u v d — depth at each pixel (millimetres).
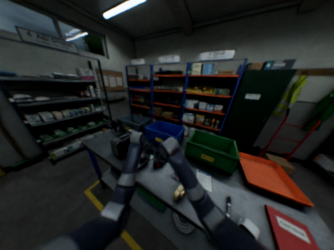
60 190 1319
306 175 1746
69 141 1974
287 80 1426
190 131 2552
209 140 996
